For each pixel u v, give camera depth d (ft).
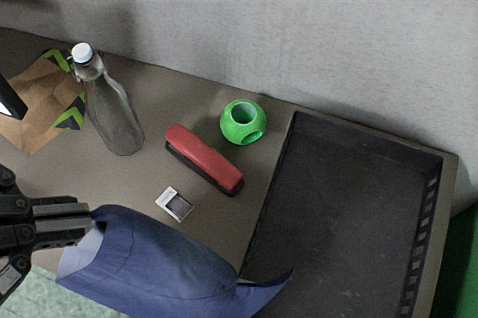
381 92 2.245
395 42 1.872
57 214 0.848
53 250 2.279
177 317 1.717
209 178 2.411
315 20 1.926
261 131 2.399
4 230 0.766
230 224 2.347
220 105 2.603
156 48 2.557
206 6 2.073
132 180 2.431
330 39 2.010
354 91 2.321
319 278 2.231
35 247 0.816
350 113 2.530
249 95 2.629
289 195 2.393
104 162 2.468
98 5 2.317
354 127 2.323
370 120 2.524
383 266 2.252
